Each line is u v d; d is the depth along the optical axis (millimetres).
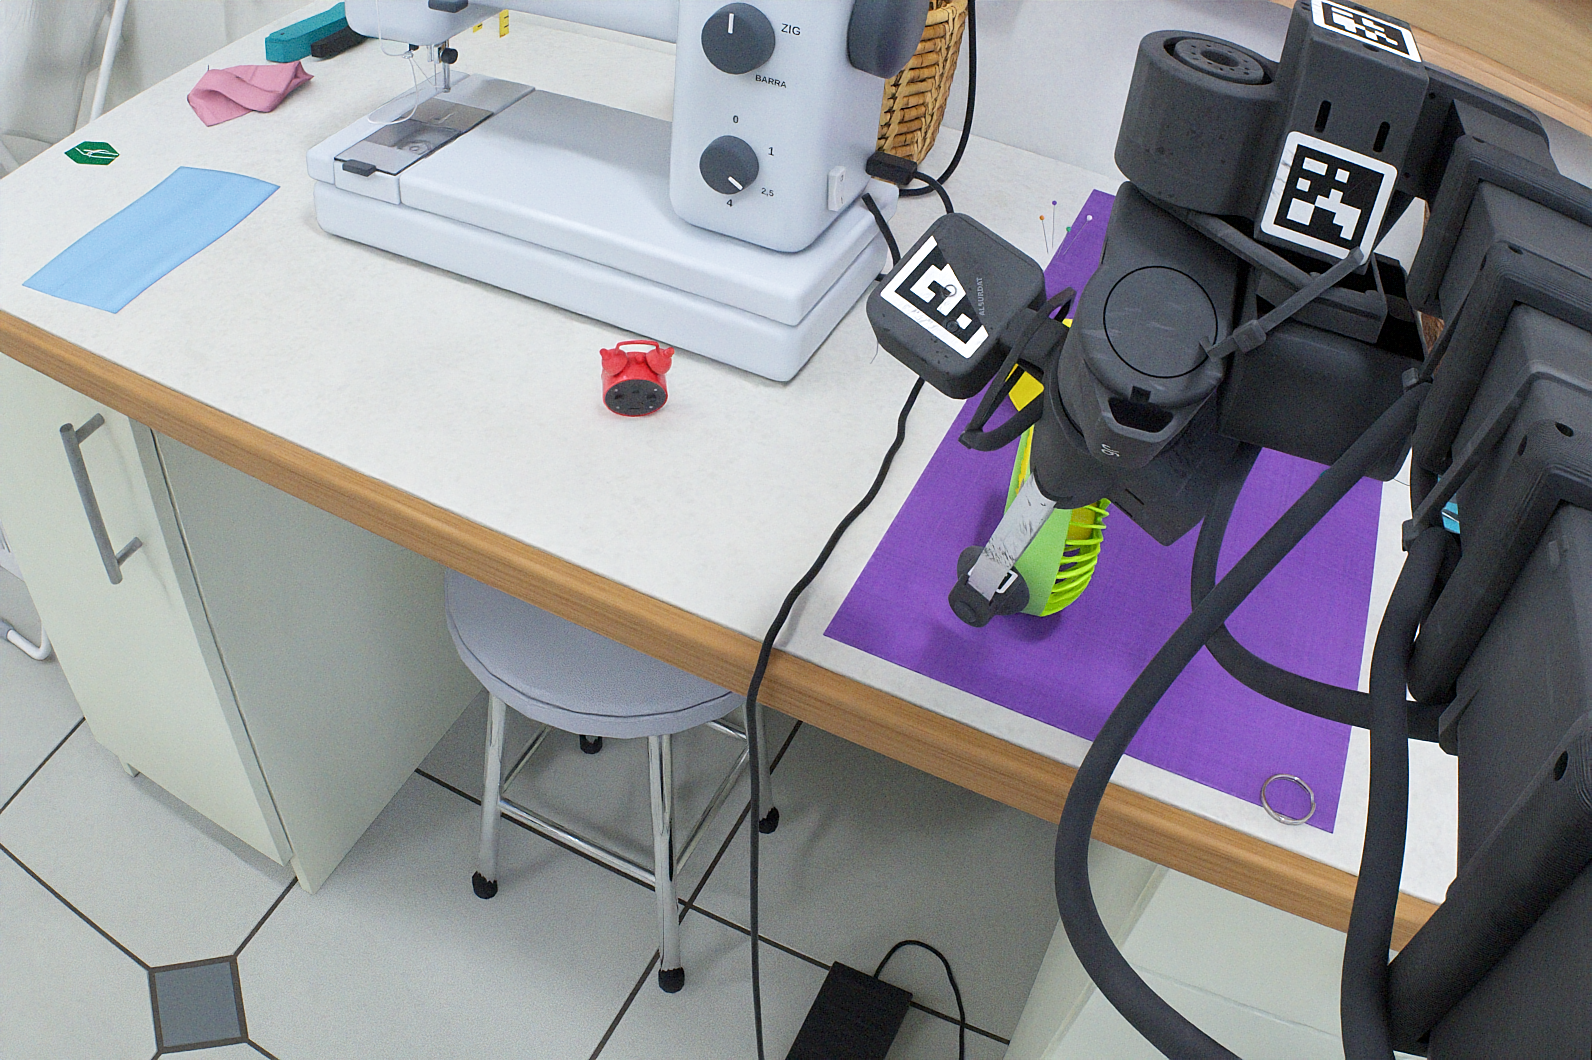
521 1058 1208
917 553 690
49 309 798
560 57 1149
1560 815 114
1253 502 750
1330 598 693
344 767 1296
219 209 905
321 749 1241
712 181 719
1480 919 126
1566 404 181
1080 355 337
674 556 674
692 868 1400
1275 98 293
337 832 1324
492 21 1214
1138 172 320
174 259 850
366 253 868
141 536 933
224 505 972
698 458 733
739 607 651
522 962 1290
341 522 1145
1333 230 299
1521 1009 116
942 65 898
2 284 820
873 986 1251
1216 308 327
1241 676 257
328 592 1163
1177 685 635
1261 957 656
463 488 697
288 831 1225
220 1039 1167
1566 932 112
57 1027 1130
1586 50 778
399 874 1350
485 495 695
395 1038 1204
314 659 1177
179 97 1063
